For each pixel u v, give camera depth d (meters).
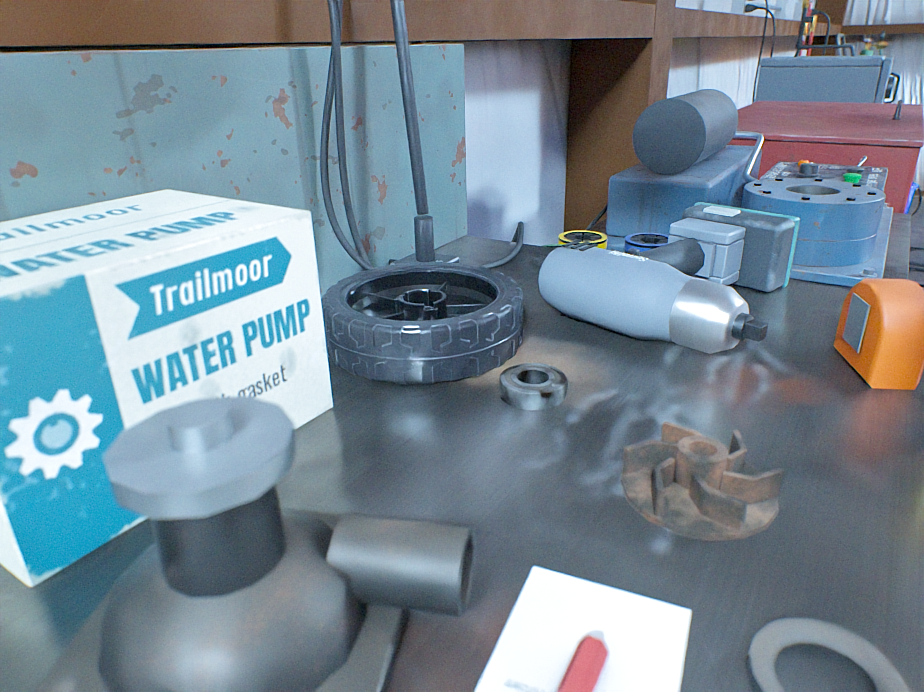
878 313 0.502
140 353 0.364
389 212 0.792
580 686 0.268
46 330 0.321
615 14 1.273
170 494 0.235
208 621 0.261
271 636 0.261
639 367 0.557
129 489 0.238
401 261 0.778
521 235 0.885
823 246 1.036
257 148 0.609
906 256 1.148
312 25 0.646
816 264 1.049
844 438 0.452
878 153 1.475
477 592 0.332
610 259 0.602
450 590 0.287
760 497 0.382
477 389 0.528
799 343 0.594
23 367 0.315
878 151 1.473
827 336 0.606
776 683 0.273
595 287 0.596
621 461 0.433
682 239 0.711
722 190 1.196
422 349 0.518
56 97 0.456
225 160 0.582
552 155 1.630
